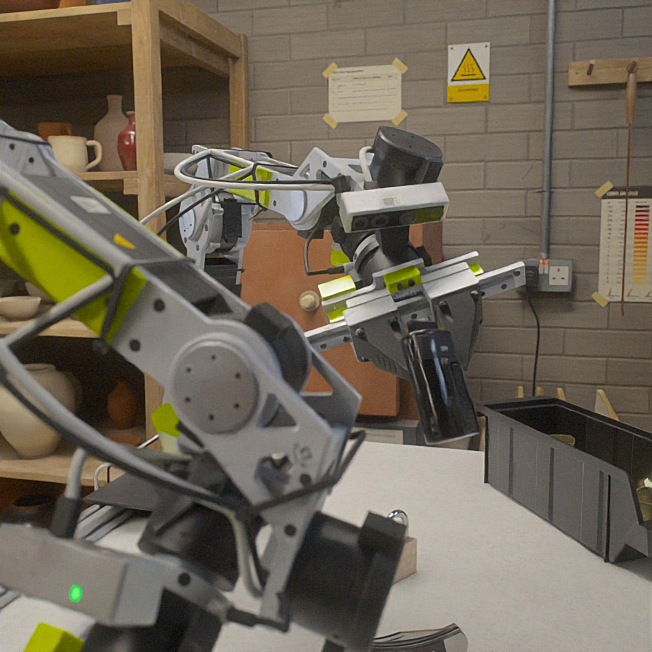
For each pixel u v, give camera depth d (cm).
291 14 206.3
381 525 36.3
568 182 192.2
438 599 77.4
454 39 195.5
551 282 191.9
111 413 212.8
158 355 35.0
